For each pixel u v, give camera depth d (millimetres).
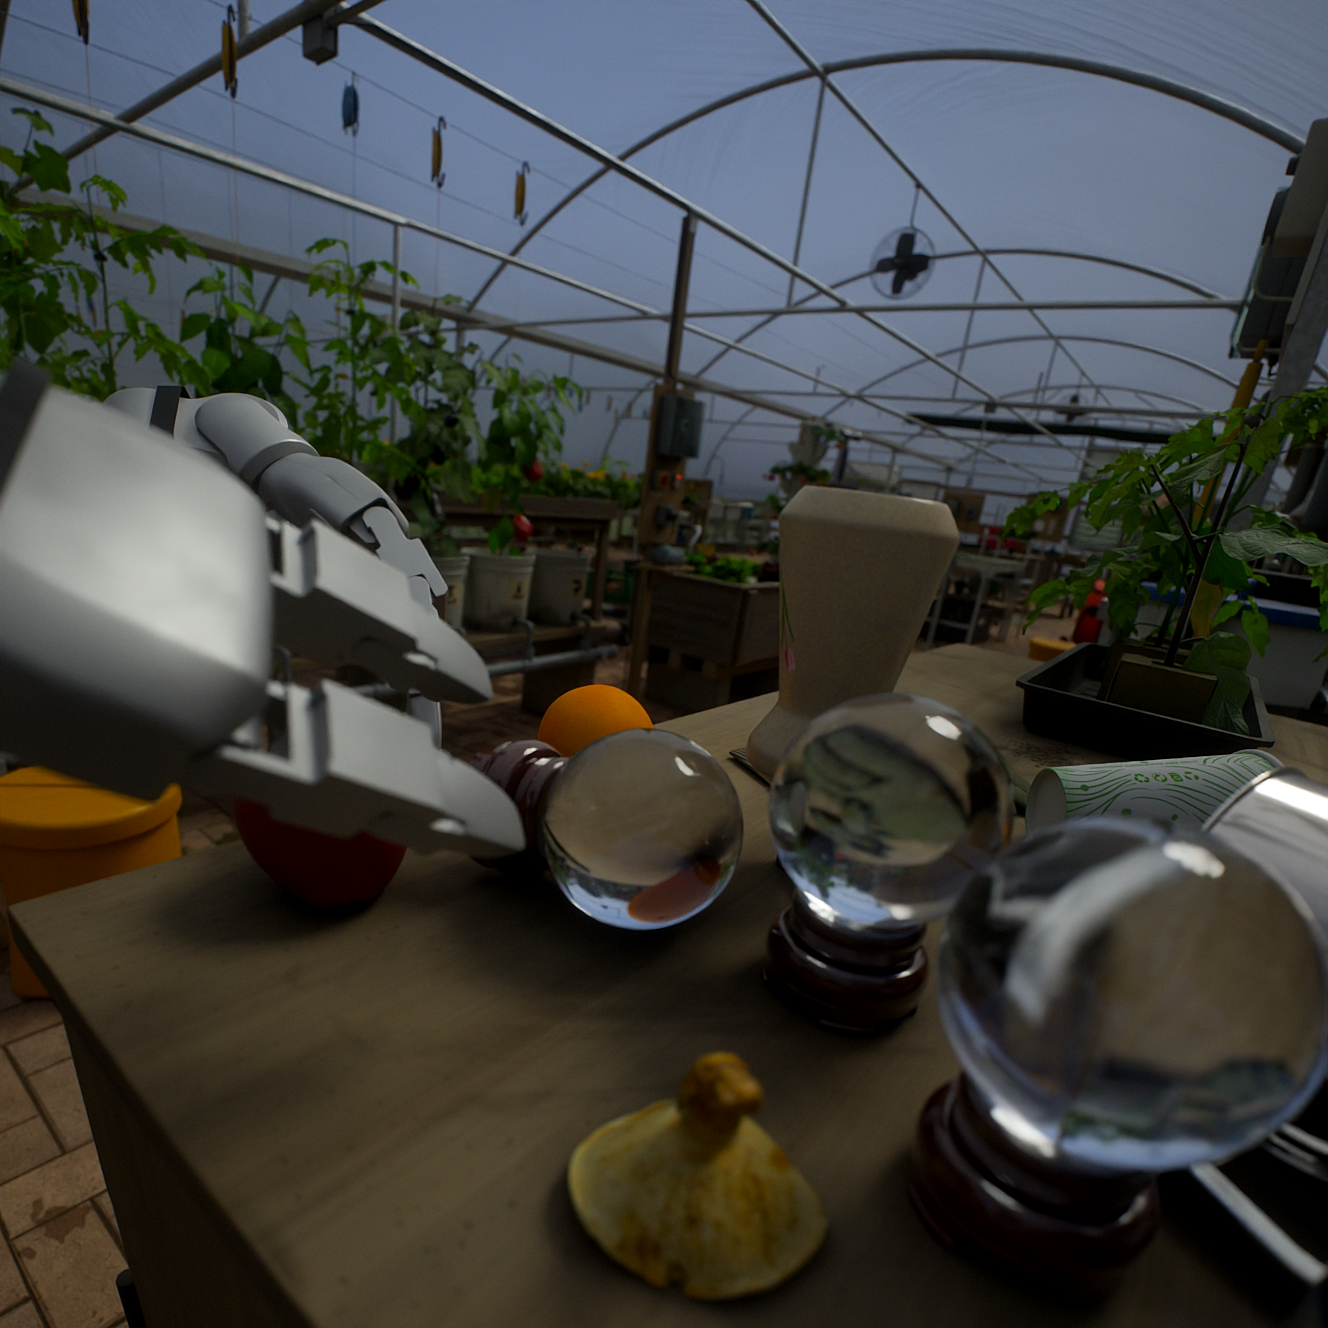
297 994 254
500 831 219
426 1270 169
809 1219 181
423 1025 247
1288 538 577
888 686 323
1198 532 719
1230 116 2681
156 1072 214
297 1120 205
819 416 9659
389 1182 190
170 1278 282
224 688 146
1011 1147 173
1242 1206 187
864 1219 193
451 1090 222
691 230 2804
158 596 141
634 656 3482
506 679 4062
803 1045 256
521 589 2914
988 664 1002
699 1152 179
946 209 4939
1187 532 612
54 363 1657
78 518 135
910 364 8863
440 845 205
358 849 281
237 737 153
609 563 10264
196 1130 198
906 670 893
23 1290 945
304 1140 199
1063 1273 169
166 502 154
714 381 7809
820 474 5064
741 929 321
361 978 265
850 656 311
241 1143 196
